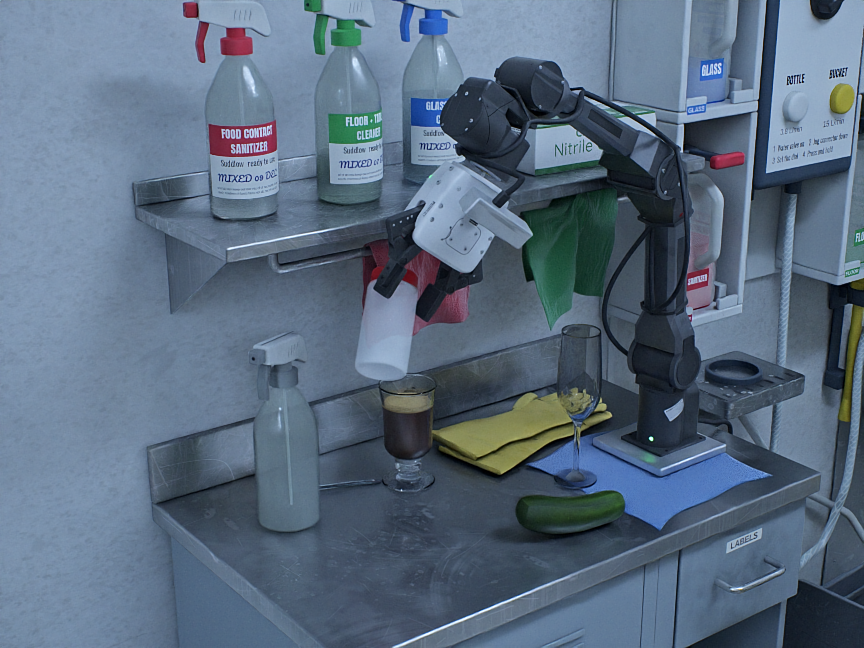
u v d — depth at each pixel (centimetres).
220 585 166.6
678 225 177.1
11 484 165.1
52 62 154.0
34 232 158.2
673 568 172.4
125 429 172.6
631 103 204.2
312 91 175.7
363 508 175.1
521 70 150.7
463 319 171.0
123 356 169.6
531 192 171.1
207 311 175.2
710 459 188.4
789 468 186.0
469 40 188.8
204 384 177.9
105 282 165.4
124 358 169.8
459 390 203.2
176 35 162.2
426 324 170.2
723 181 213.6
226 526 170.5
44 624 173.2
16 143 154.0
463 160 174.7
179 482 177.6
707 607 179.2
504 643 156.8
